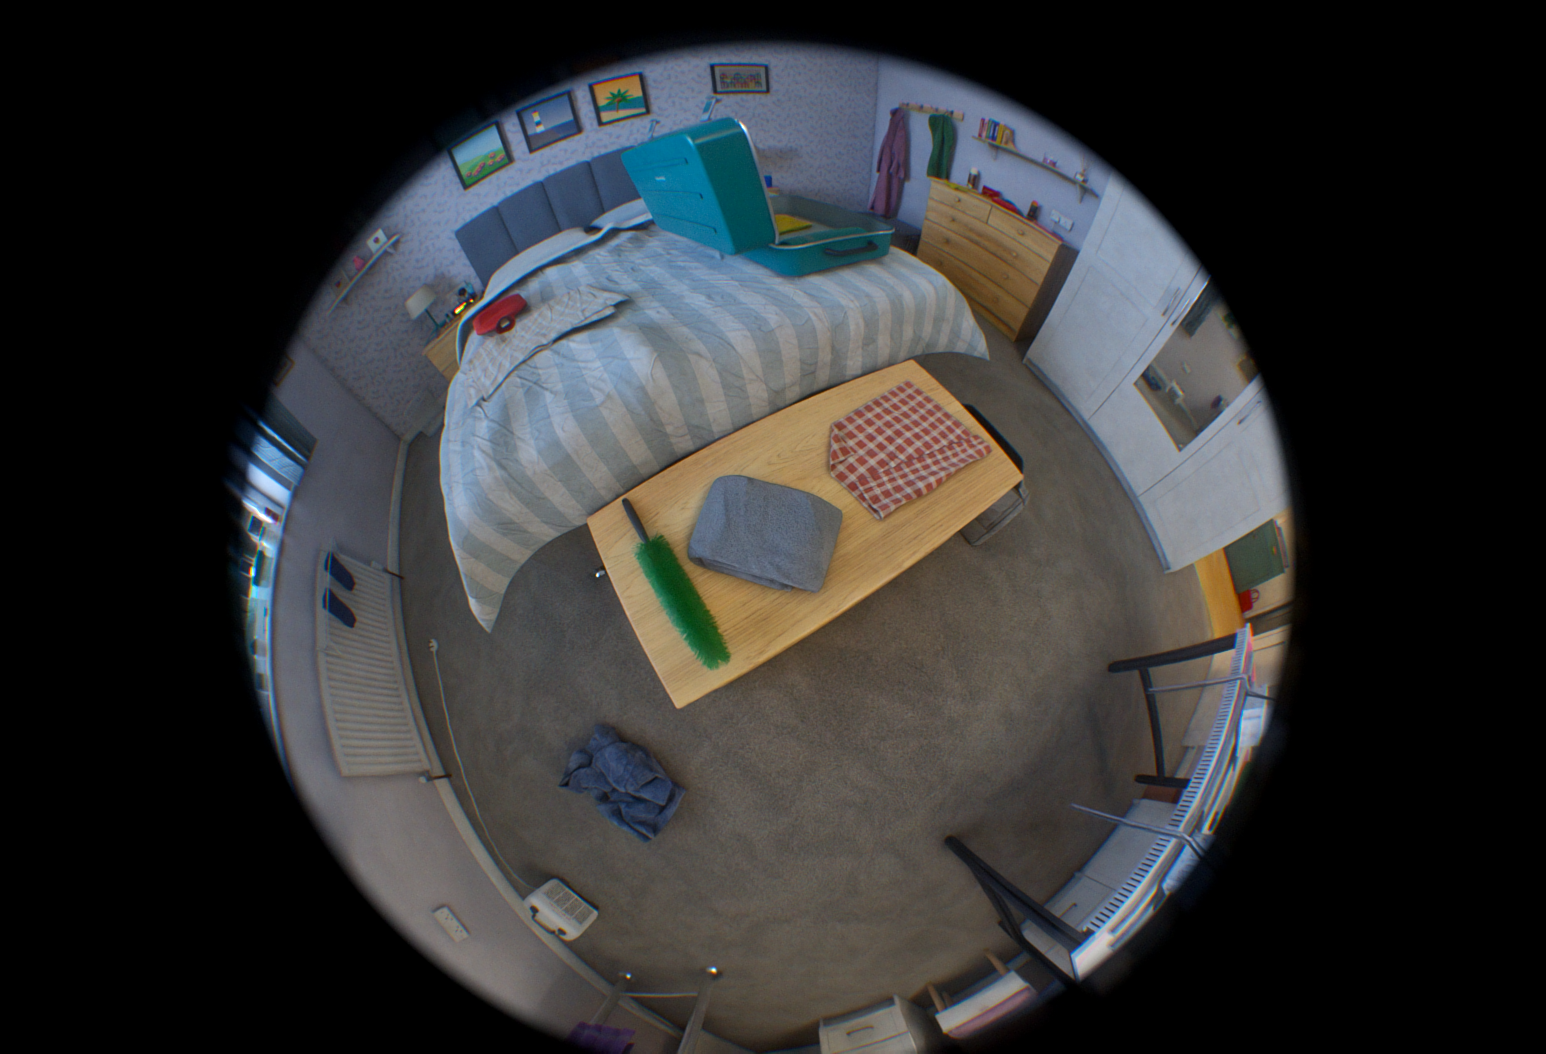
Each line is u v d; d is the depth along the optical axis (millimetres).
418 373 1148
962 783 847
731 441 684
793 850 815
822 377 758
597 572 1088
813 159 1161
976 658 969
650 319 613
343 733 345
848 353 714
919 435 675
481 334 641
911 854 779
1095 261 491
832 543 589
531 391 553
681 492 654
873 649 999
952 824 801
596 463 610
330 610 480
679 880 777
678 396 601
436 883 332
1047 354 1167
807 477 653
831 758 908
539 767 898
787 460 665
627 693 983
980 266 1203
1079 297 737
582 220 1034
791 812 860
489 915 421
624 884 759
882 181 1241
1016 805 789
